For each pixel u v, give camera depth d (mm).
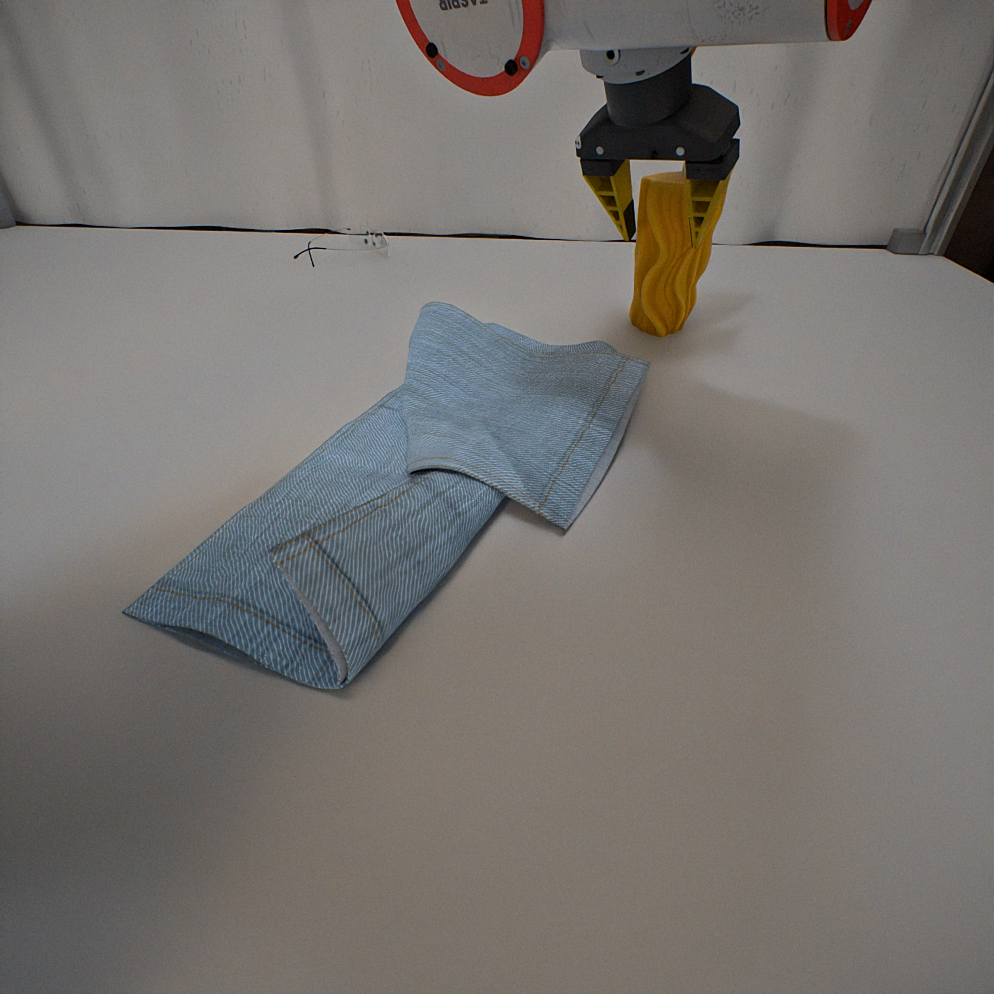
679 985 149
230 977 152
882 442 365
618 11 215
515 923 161
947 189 685
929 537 291
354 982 151
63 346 514
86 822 184
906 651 234
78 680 228
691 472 341
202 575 267
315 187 866
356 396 427
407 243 815
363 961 154
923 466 343
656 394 424
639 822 182
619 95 360
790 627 245
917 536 292
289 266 723
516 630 245
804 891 166
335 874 171
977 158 663
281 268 716
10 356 497
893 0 628
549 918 162
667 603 257
